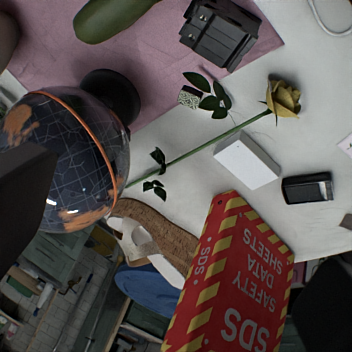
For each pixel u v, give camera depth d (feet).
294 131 1.327
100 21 0.970
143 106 1.525
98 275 8.851
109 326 6.831
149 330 7.131
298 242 1.950
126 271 3.741
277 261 1.869
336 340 0.170
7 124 0.941
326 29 0.905
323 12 0.870
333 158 1.349
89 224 1.163
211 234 1.611
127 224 2.067
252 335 1.464
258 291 1.623
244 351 1.379
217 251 1.485
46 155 0.172
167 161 1.782
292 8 0.911
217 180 1.760
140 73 1.374
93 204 1.059
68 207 0.996
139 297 4.538
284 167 1.510
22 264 5.849
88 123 1.002
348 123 1.177
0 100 1.881
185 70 1.287
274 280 1.777
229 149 1.444
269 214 1.831
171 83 1.364
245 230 1.712
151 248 2.068
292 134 1.343
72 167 0.951
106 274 9.046
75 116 0.977
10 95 1.802
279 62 1.105
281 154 1.455
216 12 0.823
